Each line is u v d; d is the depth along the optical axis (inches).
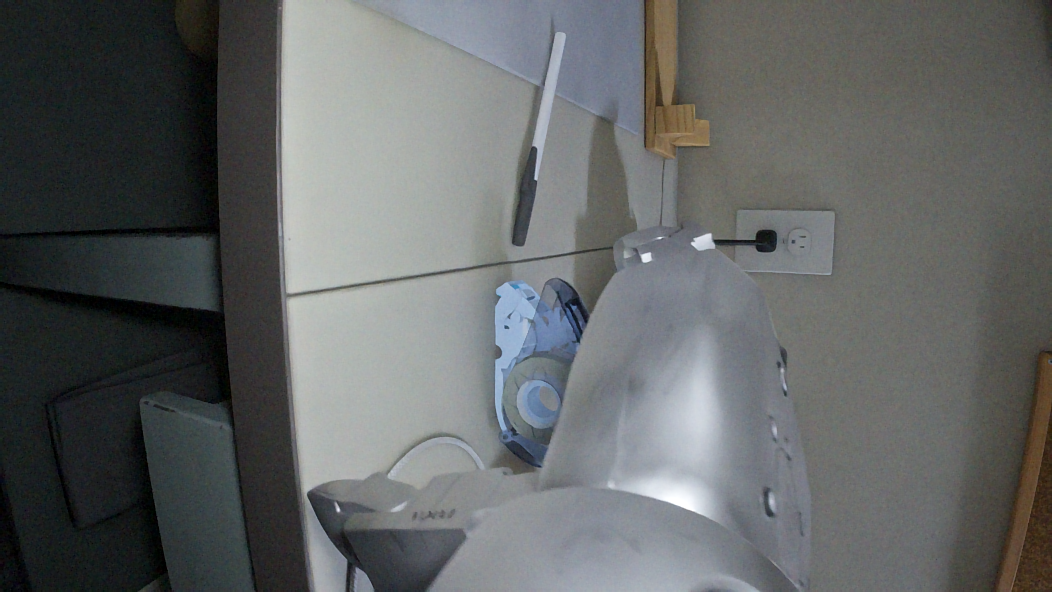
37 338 23.66
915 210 25.72
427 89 10.15
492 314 12.82
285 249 7.56
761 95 28.19
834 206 27.33
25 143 22.54
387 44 9.07
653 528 2.71
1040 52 22.34
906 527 27.19
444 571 3.02
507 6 12.33
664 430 3.55
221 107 7.66
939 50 24.34
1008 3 22.65
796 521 4.16
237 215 7.71
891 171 26.00
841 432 28.27
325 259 8.19
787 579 2.74
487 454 12.93
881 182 26.26
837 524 28.74
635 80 21.79
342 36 8.14
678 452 3.41
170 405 10.21
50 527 23.94
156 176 29.08
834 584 29.04
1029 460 23.81
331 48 7.97
